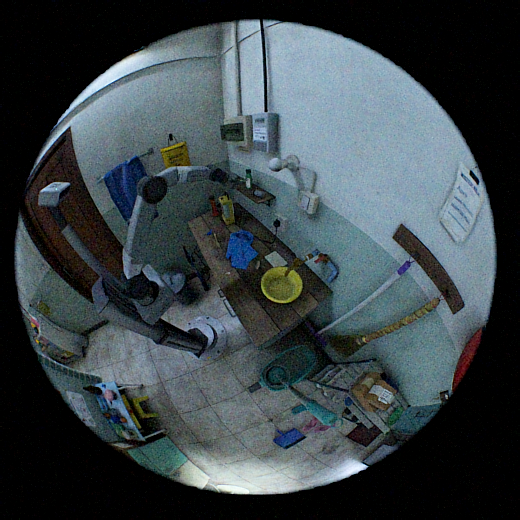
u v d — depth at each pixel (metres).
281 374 0.954
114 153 0.491
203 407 0.830
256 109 0.511
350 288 0.606
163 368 1.053
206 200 1.213
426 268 0.237
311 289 0.743
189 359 1.158
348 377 0.636
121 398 0.442
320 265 0.744
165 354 1.160
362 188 0.367
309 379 0.998
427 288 0.247
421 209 0.212
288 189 0.688
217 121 0.759
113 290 0.424
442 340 0.151
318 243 0.688
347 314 0.624
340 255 0.592
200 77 0.399
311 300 0.703
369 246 0.440
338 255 0.603
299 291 0.658
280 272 0.763
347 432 0.474
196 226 1.112
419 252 0.252
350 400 0.505
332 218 0.545
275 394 0.945
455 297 0.124
